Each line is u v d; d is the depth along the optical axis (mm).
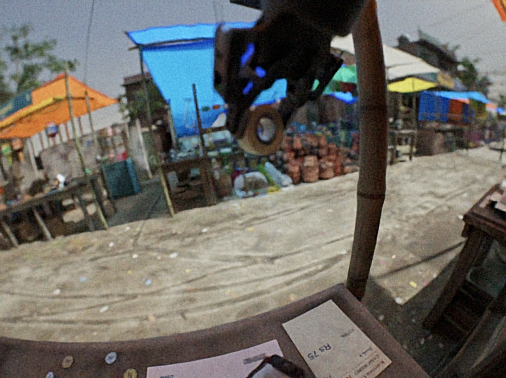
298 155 3848
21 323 763
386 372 161
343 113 10092
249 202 2912
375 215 267
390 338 205
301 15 91
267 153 206
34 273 1429
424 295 948
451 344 577
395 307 949
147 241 2121
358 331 231
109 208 3456
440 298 669
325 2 81
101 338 884
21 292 1092
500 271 793
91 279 1456
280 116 208
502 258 875
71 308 1078
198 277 1509
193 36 2027
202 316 1136
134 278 1506
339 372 180
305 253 1656
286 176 3331
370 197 258
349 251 1571
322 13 87
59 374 143
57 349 184
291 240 1875
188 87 3576
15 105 1421
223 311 1169
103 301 1208
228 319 1107
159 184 4750
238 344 246
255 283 1397
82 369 168
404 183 2820
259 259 1663
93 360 189
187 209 2938
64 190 2107
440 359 538
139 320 1077
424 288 999
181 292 1351
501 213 421
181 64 2623
